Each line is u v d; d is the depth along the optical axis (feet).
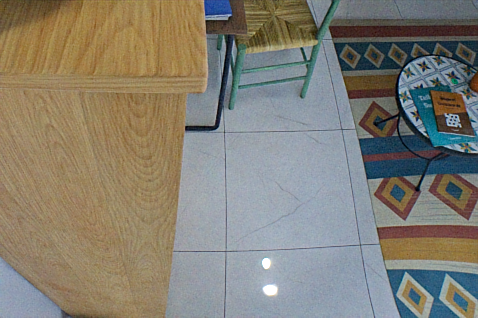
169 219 1.668
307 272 5.371
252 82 7.694
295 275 5.377
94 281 2.679
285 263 5.523
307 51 7.976
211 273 5.614
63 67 1.005
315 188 6.208
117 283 2.661
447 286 4.938
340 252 5.465
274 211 6.087
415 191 5.819
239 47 6.301
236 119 7.249
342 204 5.945
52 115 1.188
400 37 7.850
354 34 8.068
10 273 2.743
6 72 1.021
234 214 6.164
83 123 1.199
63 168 1.417
